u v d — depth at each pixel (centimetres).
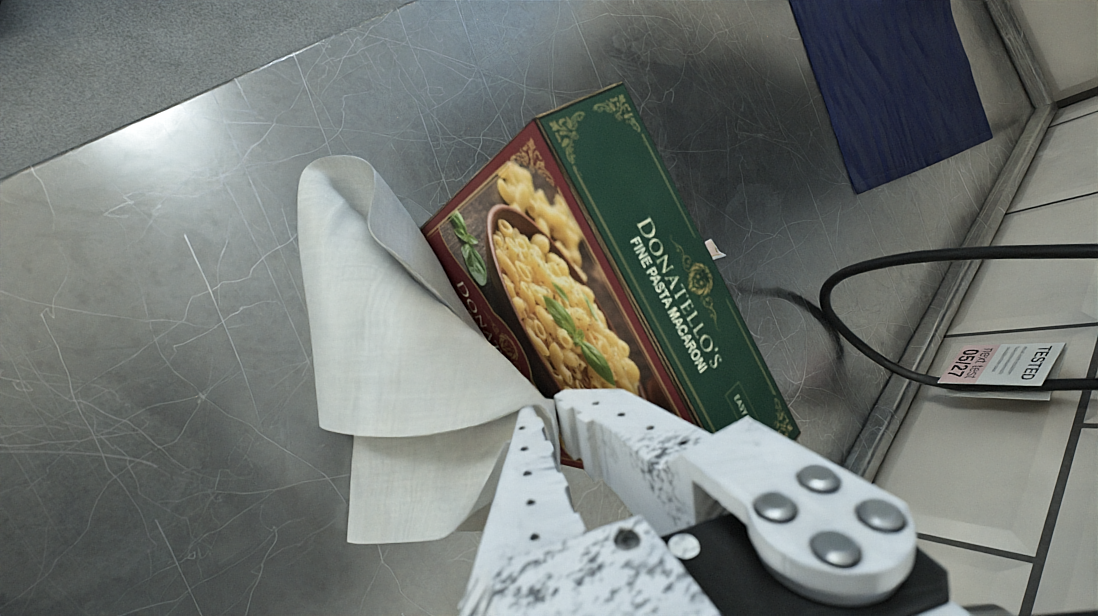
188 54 102.8
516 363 23.4
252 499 21.1
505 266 19.8
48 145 90.6
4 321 18.4
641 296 15.4
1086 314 38.7
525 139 15.2
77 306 19.4
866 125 47.0
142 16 100.1
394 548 23.4
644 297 15.4
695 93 37.1
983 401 37.9
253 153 23.0
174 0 103.0
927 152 51.6
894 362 39.9
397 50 26.9
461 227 21.0
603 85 33.1
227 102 22.8
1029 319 41.5
